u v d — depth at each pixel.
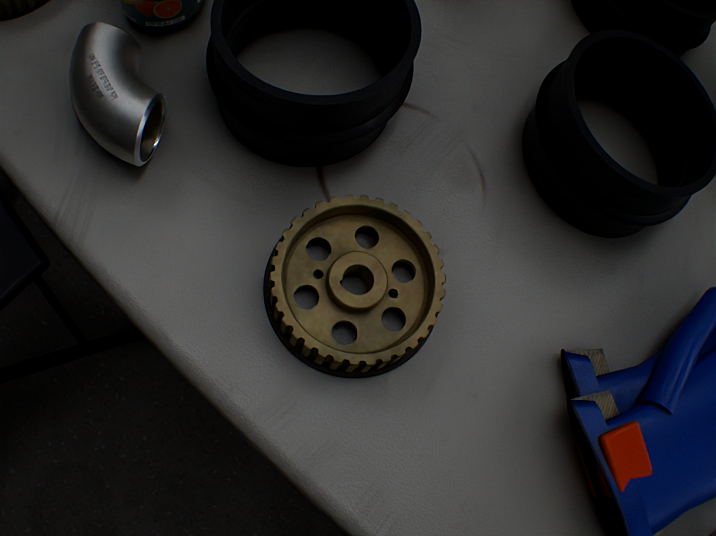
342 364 0.404
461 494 0.402
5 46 0.443
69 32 0.452
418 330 0.397
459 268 0.441
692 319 0.415
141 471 1.070
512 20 0.505
